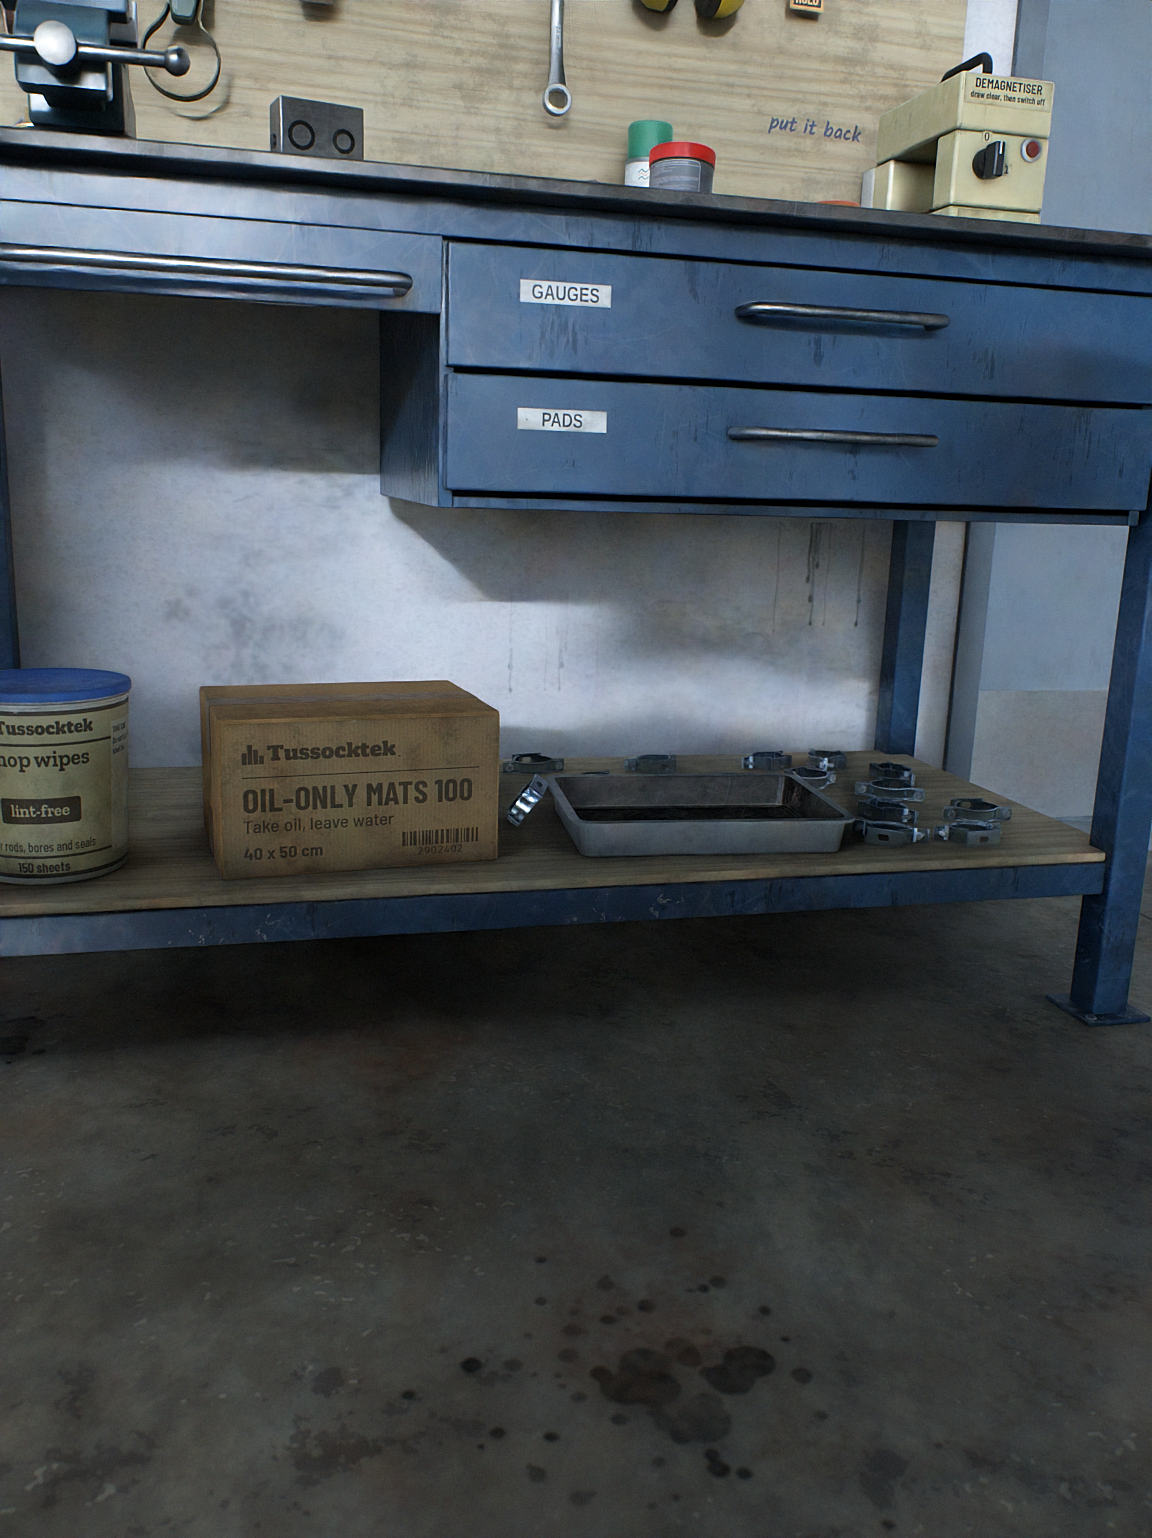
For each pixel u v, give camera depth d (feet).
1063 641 7.906
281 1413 2.895
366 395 6.063
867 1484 2.748
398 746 4.491
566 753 6.719
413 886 4.402
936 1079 4.640
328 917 4.332
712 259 4.195
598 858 4.786
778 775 5.588
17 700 4.084
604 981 5.435
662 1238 3.612
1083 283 4.510
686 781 5.520
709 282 4.166
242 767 4.315
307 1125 4.164
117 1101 4.277
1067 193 7.255
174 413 5.868
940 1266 3.526
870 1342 3.203
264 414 5.967
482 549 6.366
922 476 4.509
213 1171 3.875
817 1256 3.552
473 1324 3.220
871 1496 2.716
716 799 5.555
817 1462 2.805
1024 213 4.866
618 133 5.935
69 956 5.507
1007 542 7.655
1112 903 5.106
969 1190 3.913
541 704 6.624
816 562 6.834
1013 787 8.048
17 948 4.094
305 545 6.147
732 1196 3.836
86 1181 3.798
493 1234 3.603
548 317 4.061
